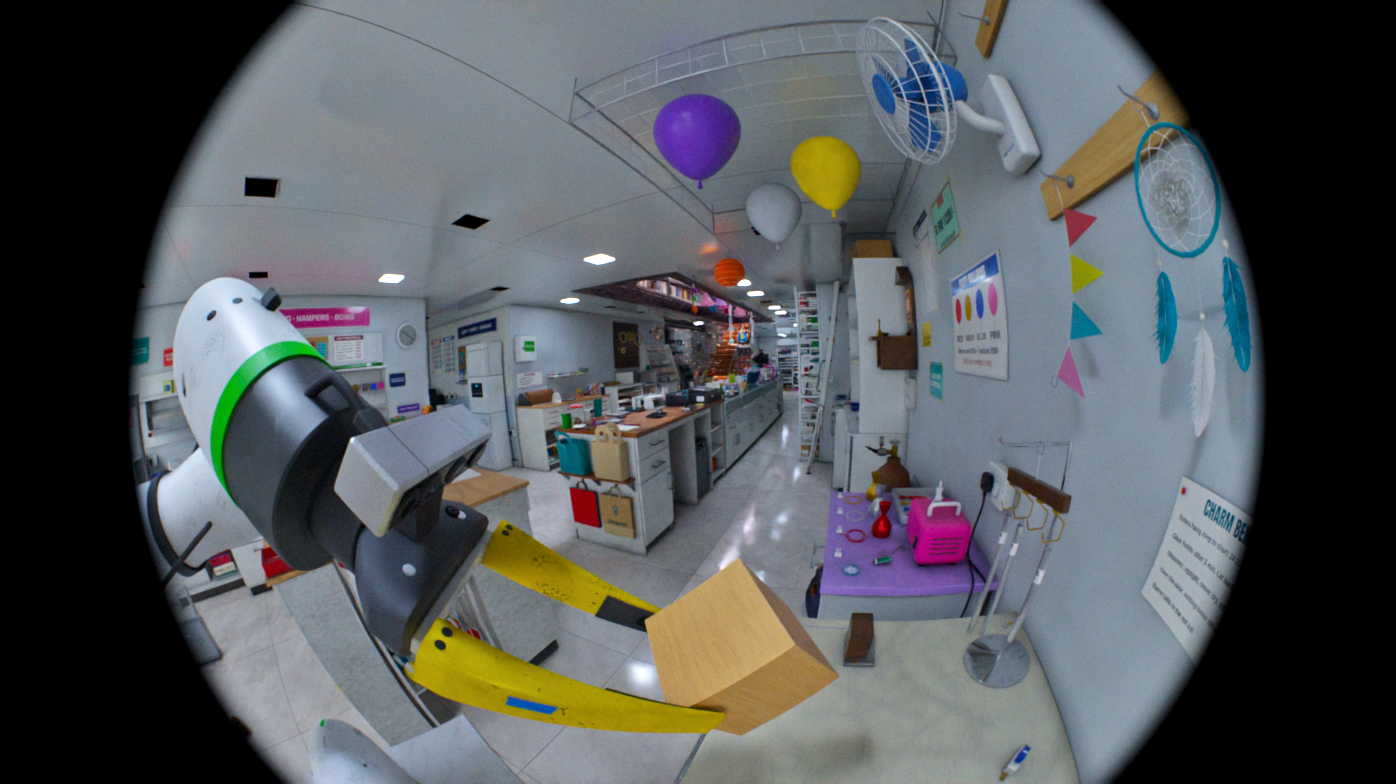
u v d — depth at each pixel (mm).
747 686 119
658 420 2694
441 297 3147
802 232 2274
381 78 377
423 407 2887
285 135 286
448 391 5046
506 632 1085
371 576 76
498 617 1067
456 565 121
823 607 698
